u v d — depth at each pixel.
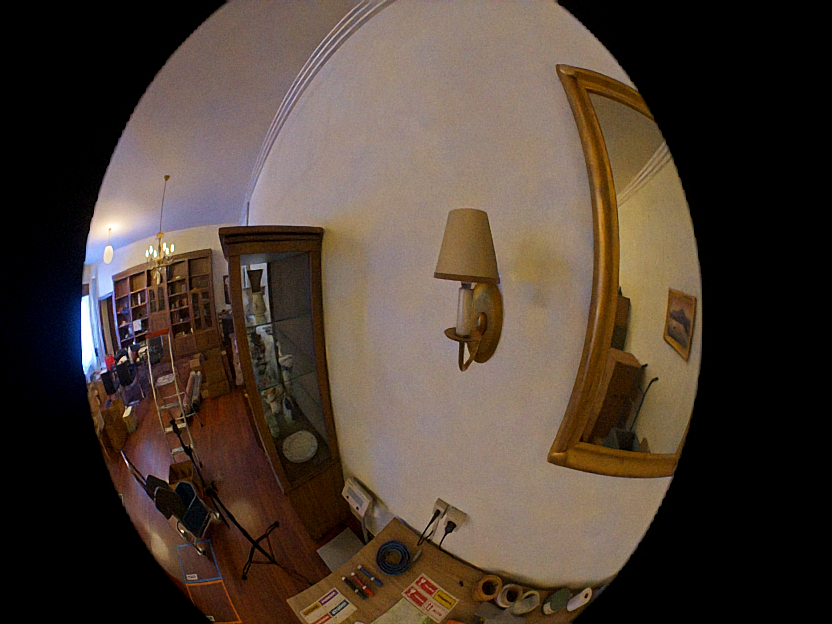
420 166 0.435
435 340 0.491
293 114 1.028
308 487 0.898
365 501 0.810
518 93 0.215
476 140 0.323
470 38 0.211
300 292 1.021
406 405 0.597
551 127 0.198
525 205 0.290
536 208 0.276
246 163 1.763
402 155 0.464
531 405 0.332
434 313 0.482
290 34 0.372
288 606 0.372
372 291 0.629
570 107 0.143
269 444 0.711
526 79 0.184
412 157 0.445
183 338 3.213
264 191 1.719
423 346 0.520
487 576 0.340
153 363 1.825
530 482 0.326
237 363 1.652
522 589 0.211
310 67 0.693
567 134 0.178
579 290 0.242
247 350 0.623
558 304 0.277
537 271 0.300
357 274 0.671
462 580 0.393
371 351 0.678
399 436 0.645
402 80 0.398
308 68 0.702
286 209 1.146
